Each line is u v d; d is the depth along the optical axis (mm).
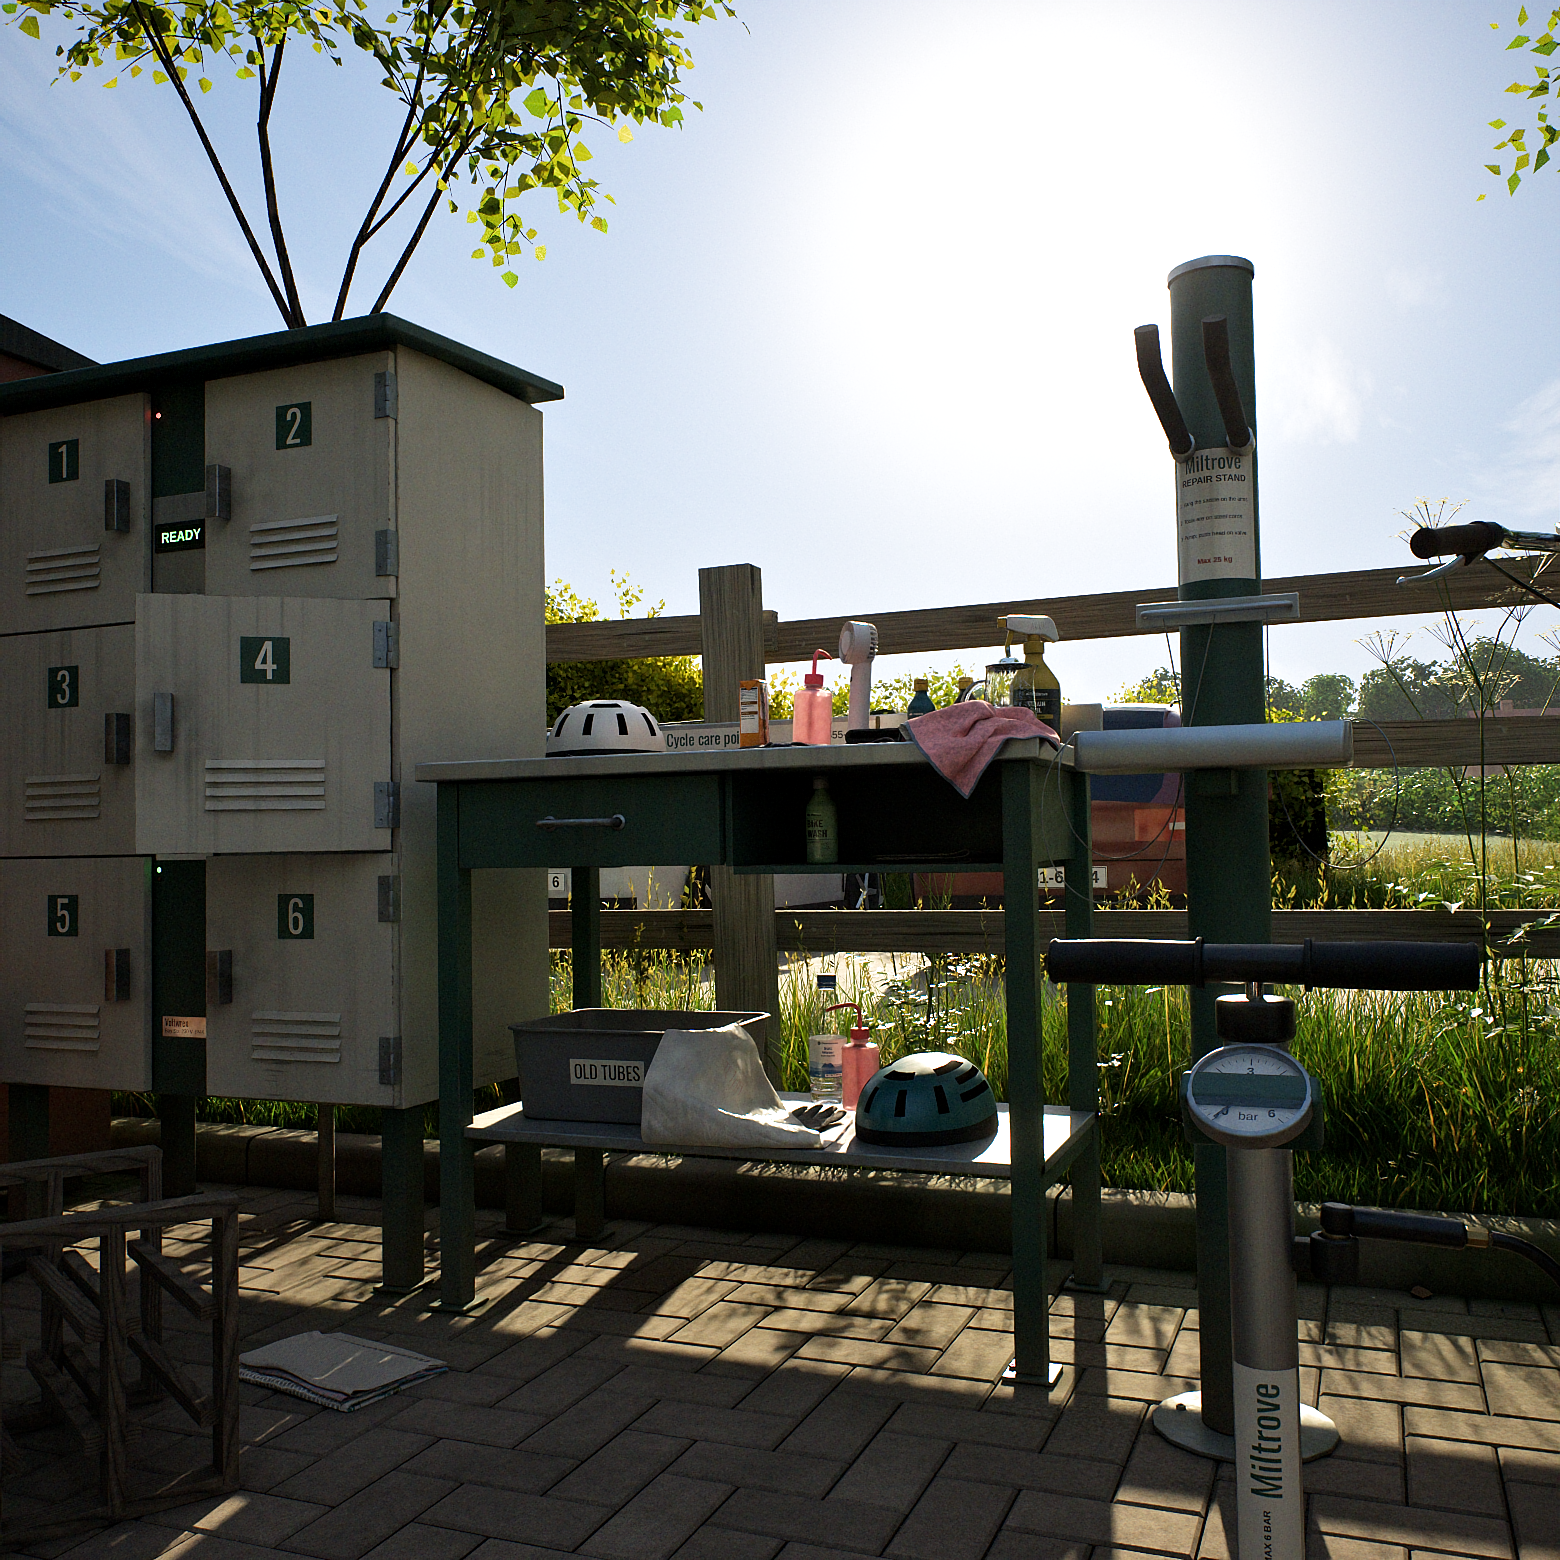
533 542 2801
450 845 2319
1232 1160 979
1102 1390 1907
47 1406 1849
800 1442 1759
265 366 2527
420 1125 2432
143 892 2565
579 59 4647
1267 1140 894
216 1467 1666
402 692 2406
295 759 2338
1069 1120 2272
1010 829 1979
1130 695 13932
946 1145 2101
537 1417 1851
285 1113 3382
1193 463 1790
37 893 2664
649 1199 2815
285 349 2430
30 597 2692
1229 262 1781
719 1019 2521
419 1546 1513
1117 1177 2622
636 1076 2285
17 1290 2433
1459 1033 3000
